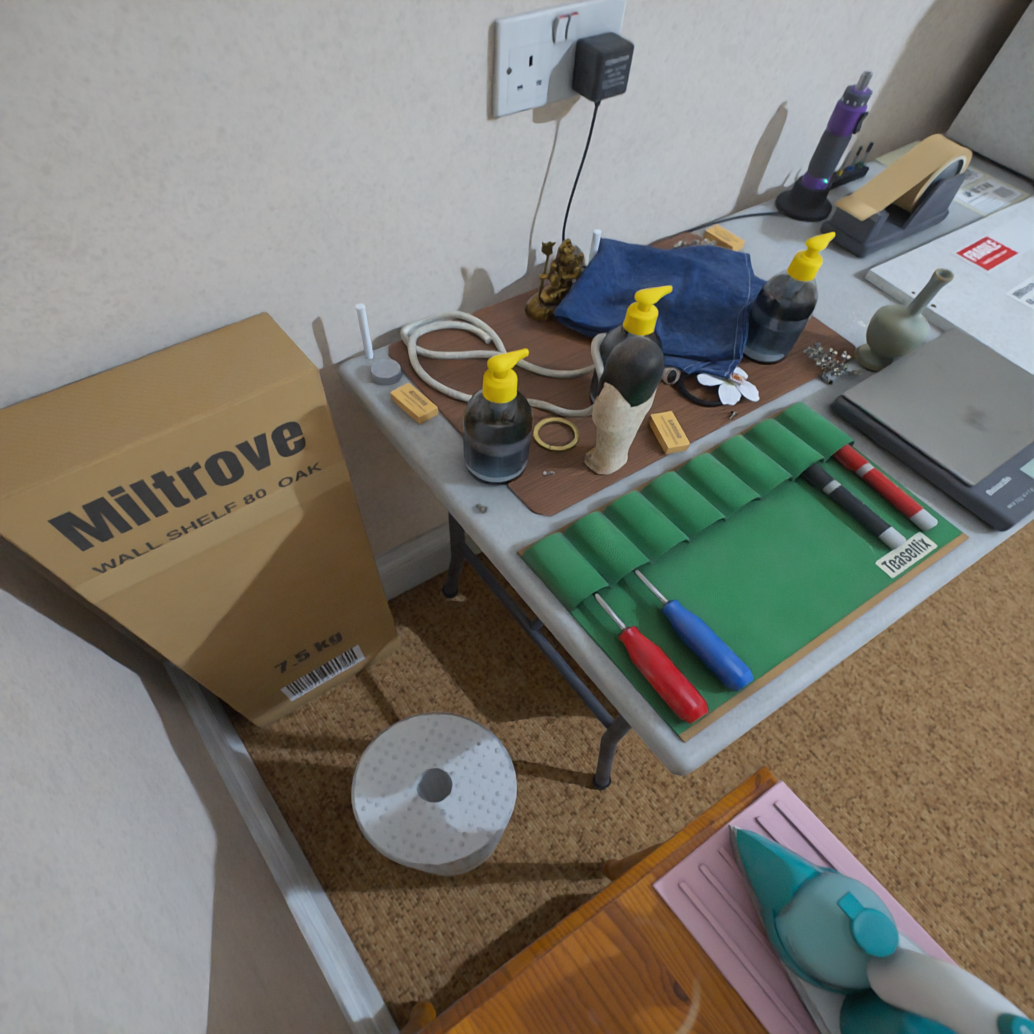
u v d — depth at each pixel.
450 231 0.752
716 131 0.867
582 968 0.459
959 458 0.699
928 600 1.460
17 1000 0.364
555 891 1.120
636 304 0.638
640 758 1.247
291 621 0.978
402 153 0.644
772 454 0.717
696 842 0.506
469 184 0.716
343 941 1.017
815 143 1.010
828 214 0.979
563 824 1.178
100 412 0.580
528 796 1.201
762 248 0.936
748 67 0.810
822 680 1.348
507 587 1.428
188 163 0.544
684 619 0.589
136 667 0.961
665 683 0.556
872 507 0.695
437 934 1.078
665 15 0.688
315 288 0.711
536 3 0.603
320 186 0.623
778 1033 0.442
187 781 0.860
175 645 0.842
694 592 0.630
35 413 0.576
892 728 1.301
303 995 0.782
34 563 0.791
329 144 0.597
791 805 0.520
